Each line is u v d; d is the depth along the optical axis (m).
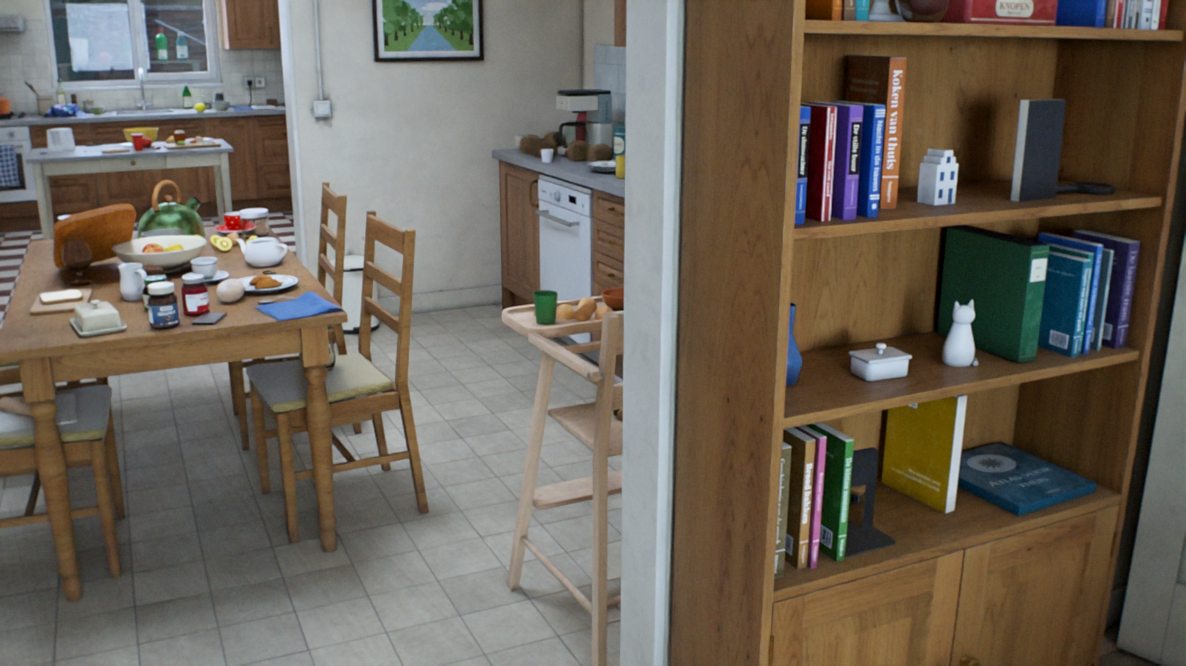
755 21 1.524
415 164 5.564
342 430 4.067
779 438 1.620
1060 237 1.967
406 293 3.141
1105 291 1.938
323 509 3.055
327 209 4.143
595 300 2.936
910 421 2.022
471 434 4.026
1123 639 2.562
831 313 1.981
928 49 1.925
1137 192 1.939
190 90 8.927
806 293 1.943
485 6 5.509
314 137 5.299
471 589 2.896
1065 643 2.104
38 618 2.716
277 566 3.013
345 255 5.524
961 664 1.958
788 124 1.482
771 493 1.641
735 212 1.636
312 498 3.462
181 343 2.756
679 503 1.924
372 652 2.592
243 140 8.690
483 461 3.773
